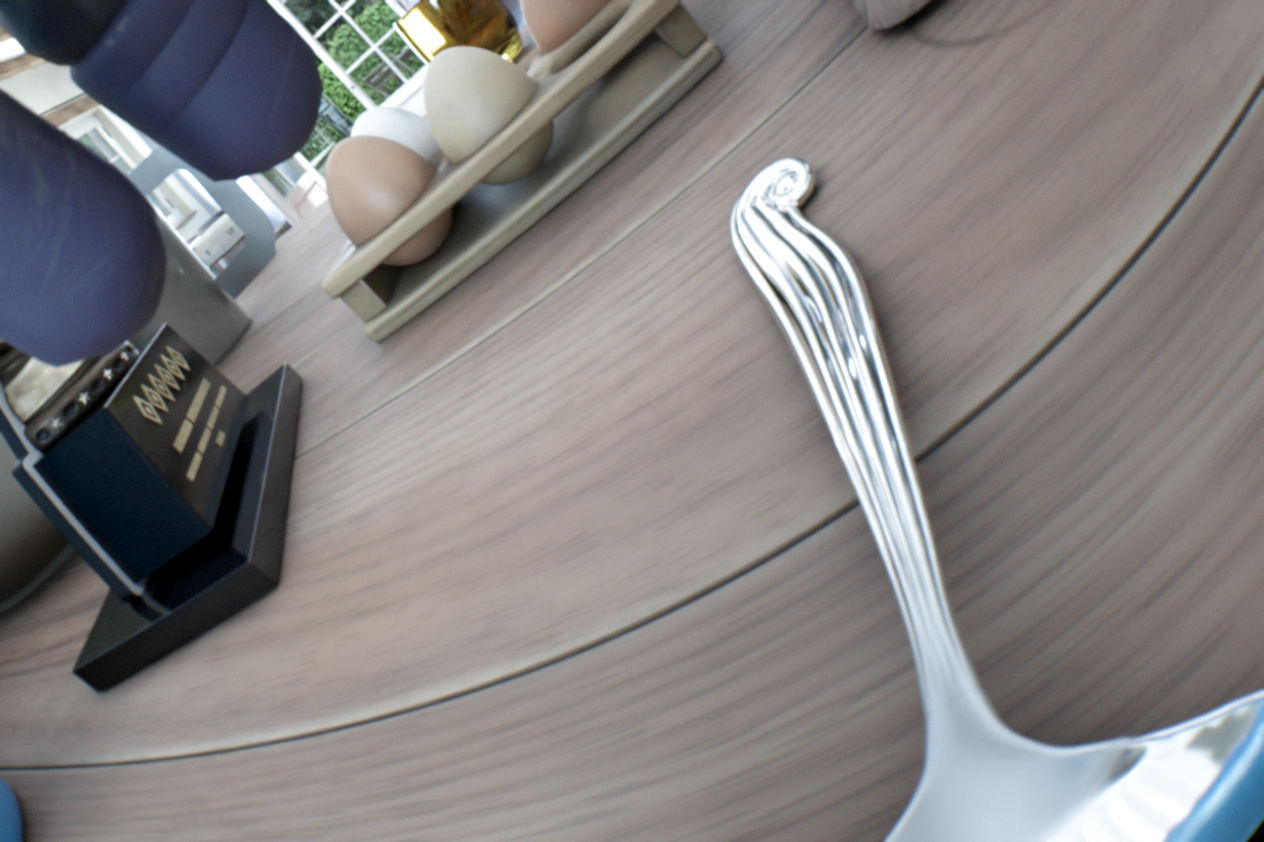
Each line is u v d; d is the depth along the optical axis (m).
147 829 0.104
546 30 0.327
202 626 0.176
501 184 0.299
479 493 0.153
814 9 0.214
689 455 0.111
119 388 0.229
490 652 0.103
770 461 0.094
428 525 0.156
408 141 0.350
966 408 0.069
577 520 0.120
